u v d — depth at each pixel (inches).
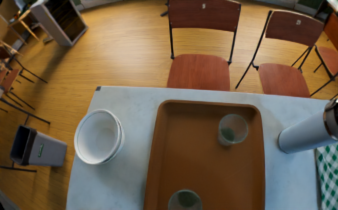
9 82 38.78
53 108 51.18
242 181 13.58
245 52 61.13
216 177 13.93
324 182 12.06
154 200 12.85
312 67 57.49
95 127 15.36
